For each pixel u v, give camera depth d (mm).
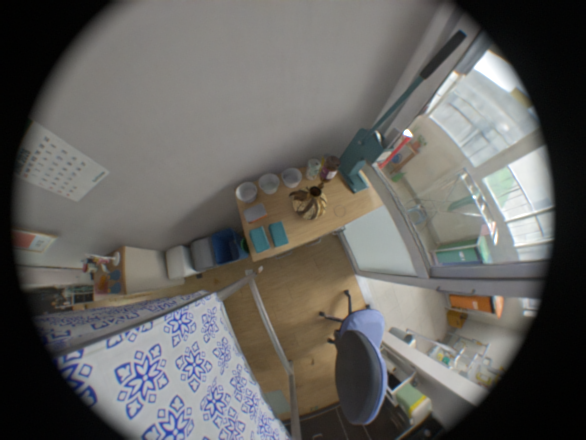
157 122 209
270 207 586
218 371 193
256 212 545
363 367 286
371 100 363
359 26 121
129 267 555
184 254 942
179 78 154
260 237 522
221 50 141
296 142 505
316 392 693
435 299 990
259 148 467
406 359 483
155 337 123
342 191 623
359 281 1193
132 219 442
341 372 395
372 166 478
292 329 1024
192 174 434
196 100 219
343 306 1101
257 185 631
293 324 1045
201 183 503
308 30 138
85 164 137
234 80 214
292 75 243
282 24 121
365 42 159
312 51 187
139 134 202
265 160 545
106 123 122
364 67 233
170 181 403
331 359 867
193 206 622
